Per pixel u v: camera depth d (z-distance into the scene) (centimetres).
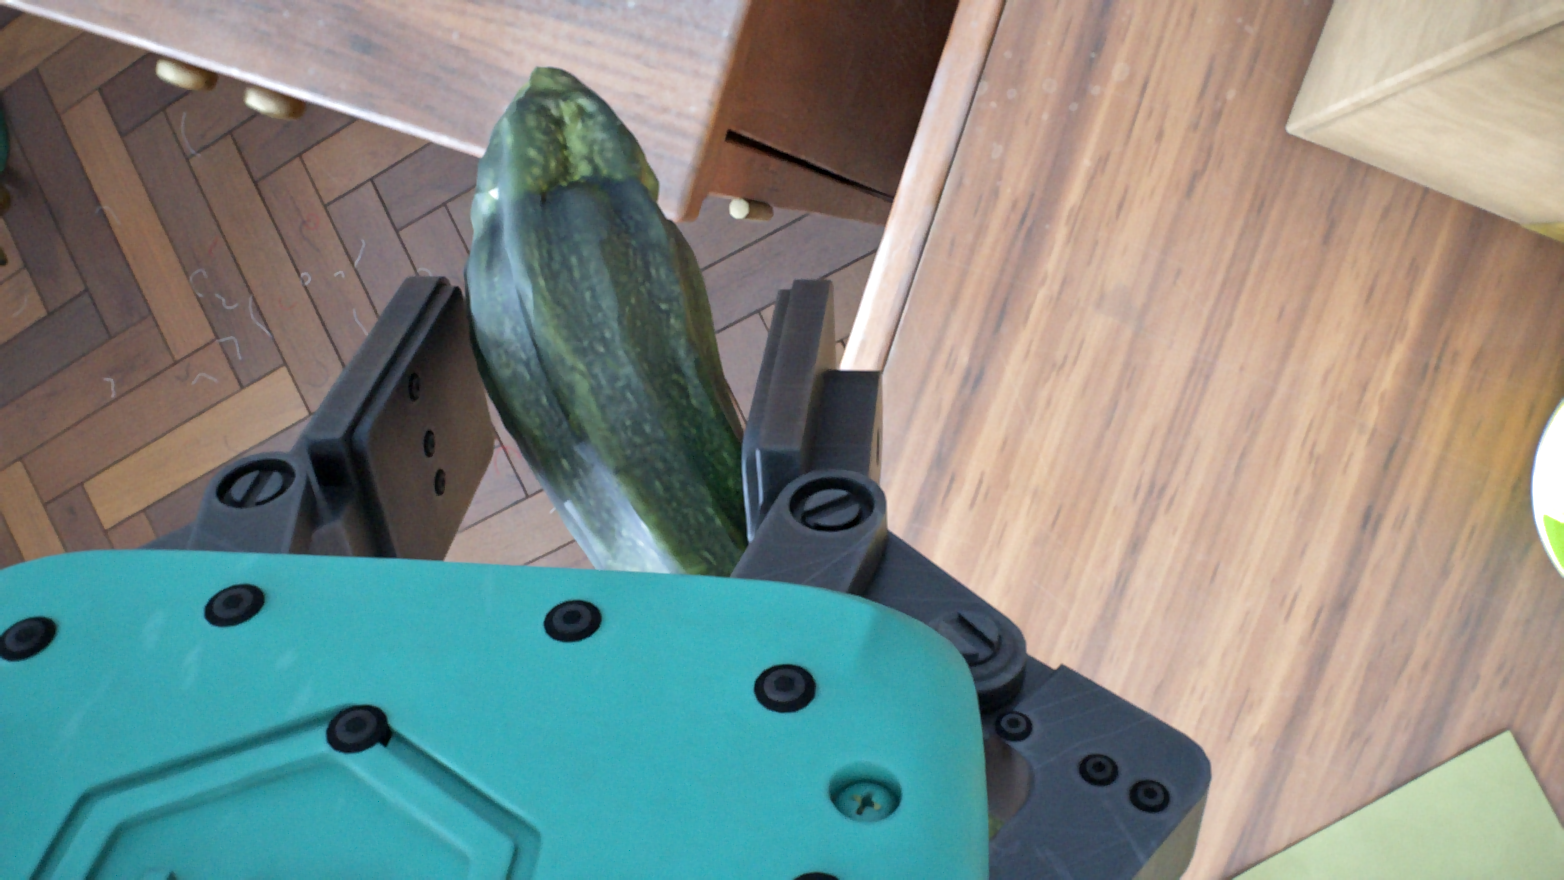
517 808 9.8
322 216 119.3
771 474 15.3
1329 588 35.5
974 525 37.0
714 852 9.5
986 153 35.6
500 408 18.6
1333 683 35.8
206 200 121.2
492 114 34.6
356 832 9.8
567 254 17.4
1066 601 36.9
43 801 10.1
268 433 123.2
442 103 34.8
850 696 10.6
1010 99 35.2
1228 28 34.0
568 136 18.4
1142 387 35.7
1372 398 34.6
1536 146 24.0
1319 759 36.2
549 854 9.5
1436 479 34.6
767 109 42.9
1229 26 34.0
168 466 125.7
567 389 17.2
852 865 9.4
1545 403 33.8
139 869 9.6
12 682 11.2
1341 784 36.2
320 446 15.9
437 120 34.9
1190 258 35.0
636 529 17.5
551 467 17.8
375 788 10.1
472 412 19.5
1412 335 34.2
